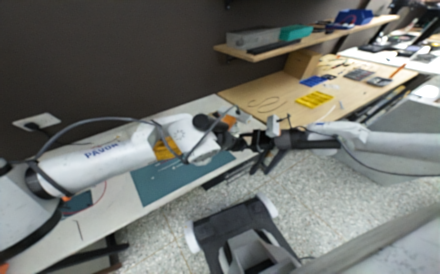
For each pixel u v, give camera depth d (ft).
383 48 4.223
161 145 2.262
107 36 1.789
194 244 2.786
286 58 3.820
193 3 1.967
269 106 2.945
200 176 1.947
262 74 3.823
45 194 0.598
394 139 1.024
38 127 2.082
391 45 4.348
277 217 3.478
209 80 3.095
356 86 3.246
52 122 2.183
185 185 1.867
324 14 3.315
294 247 3.069
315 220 3.383
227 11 2.253
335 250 0.326
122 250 3.086
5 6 1.307
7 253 0.495
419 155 0.938
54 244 1.522
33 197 0.568
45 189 0.582
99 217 1.679
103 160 0.682
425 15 6.074
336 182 3.969
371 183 3.887
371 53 4.491
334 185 3.916
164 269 2.965
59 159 0.643
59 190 0.591
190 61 2.565
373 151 1.122
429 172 2.896
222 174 2.484
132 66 2.172
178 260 3.048
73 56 1.772
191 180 1.915
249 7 2.373
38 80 1.778
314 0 2.897
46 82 1.828
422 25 6.244
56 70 1.791
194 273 2.893
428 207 0.253
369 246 0.181
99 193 1.884
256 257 1.423
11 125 1.980
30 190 0.570
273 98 3.136
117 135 2.375
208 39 2.432
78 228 1.608
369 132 1.156
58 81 1.878
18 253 0.513
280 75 3.869
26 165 0.616
